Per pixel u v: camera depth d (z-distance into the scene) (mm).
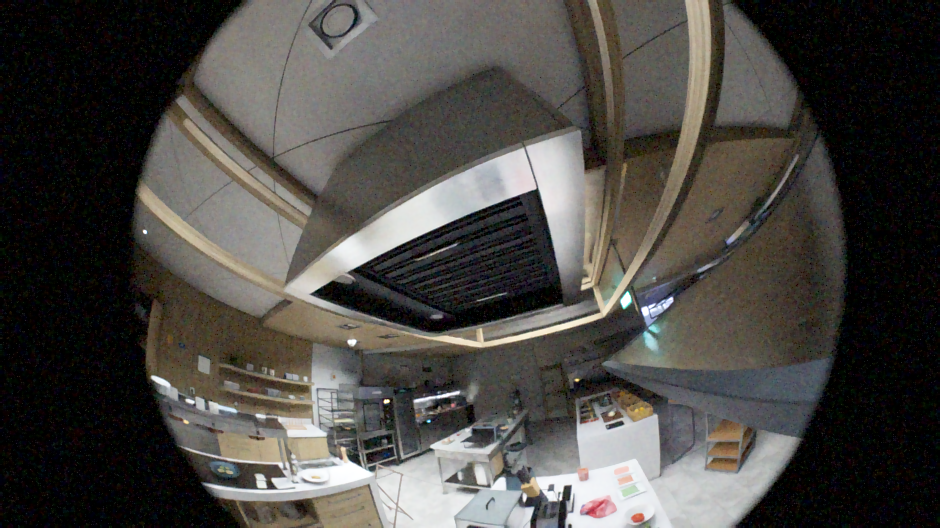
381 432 2535
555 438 3358
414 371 4951
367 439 2660
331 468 862
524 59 350
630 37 230
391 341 2681
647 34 197
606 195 677
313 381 2354
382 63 301
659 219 377
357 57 260
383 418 2701
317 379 2448
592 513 419
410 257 415
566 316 2363
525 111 192
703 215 861
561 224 267
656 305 4029
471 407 5741
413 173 219
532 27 264
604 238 901
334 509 448
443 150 215
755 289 119
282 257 847
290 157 423
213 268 656
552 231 279
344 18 145
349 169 403
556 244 310
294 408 1758
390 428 2791
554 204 231
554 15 225
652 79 335
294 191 507
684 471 678
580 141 156
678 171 246
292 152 412
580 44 283
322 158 483
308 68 219
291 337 2291
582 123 530
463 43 300
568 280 455
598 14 149
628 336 4822
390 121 459
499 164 175
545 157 172
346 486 703
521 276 574
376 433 2435
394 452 2568
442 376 5990
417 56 311
